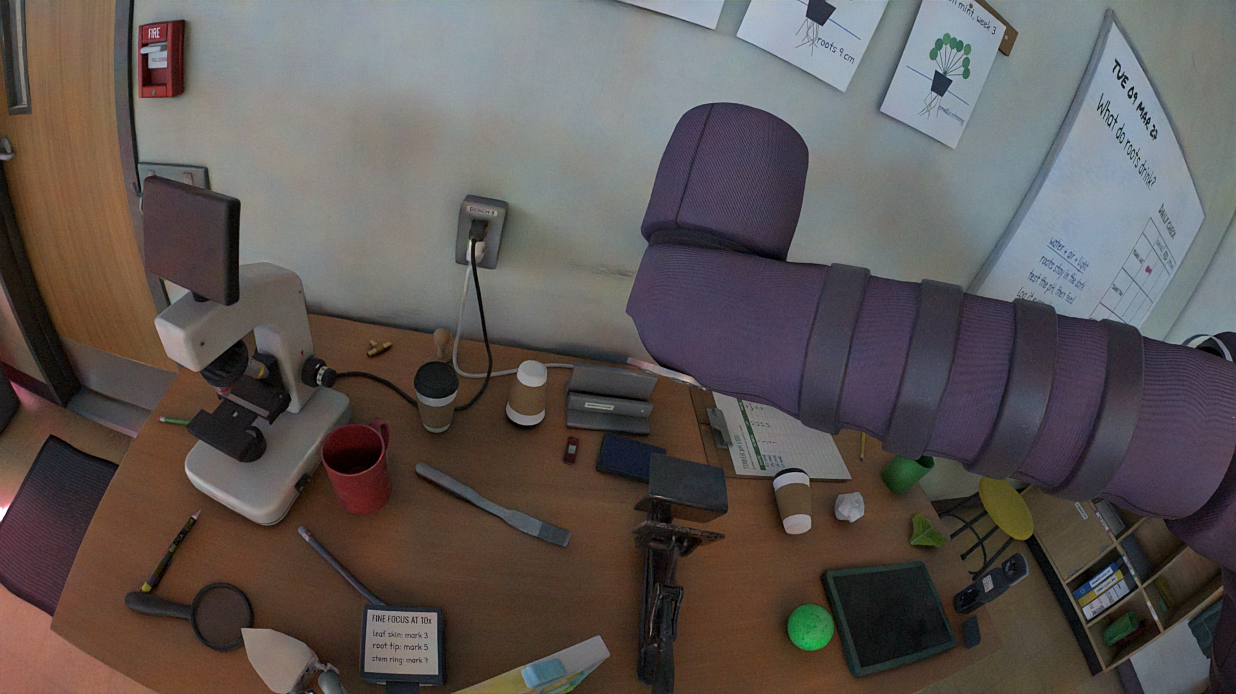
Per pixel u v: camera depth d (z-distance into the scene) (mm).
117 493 331
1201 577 846
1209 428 66
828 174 753
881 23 585
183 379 513
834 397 148
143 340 858
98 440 831
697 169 190
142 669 205
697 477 555
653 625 454
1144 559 1206
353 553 450
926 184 782
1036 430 105
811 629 493
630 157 699
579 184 717
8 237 465
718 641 503
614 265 821
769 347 160
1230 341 73
